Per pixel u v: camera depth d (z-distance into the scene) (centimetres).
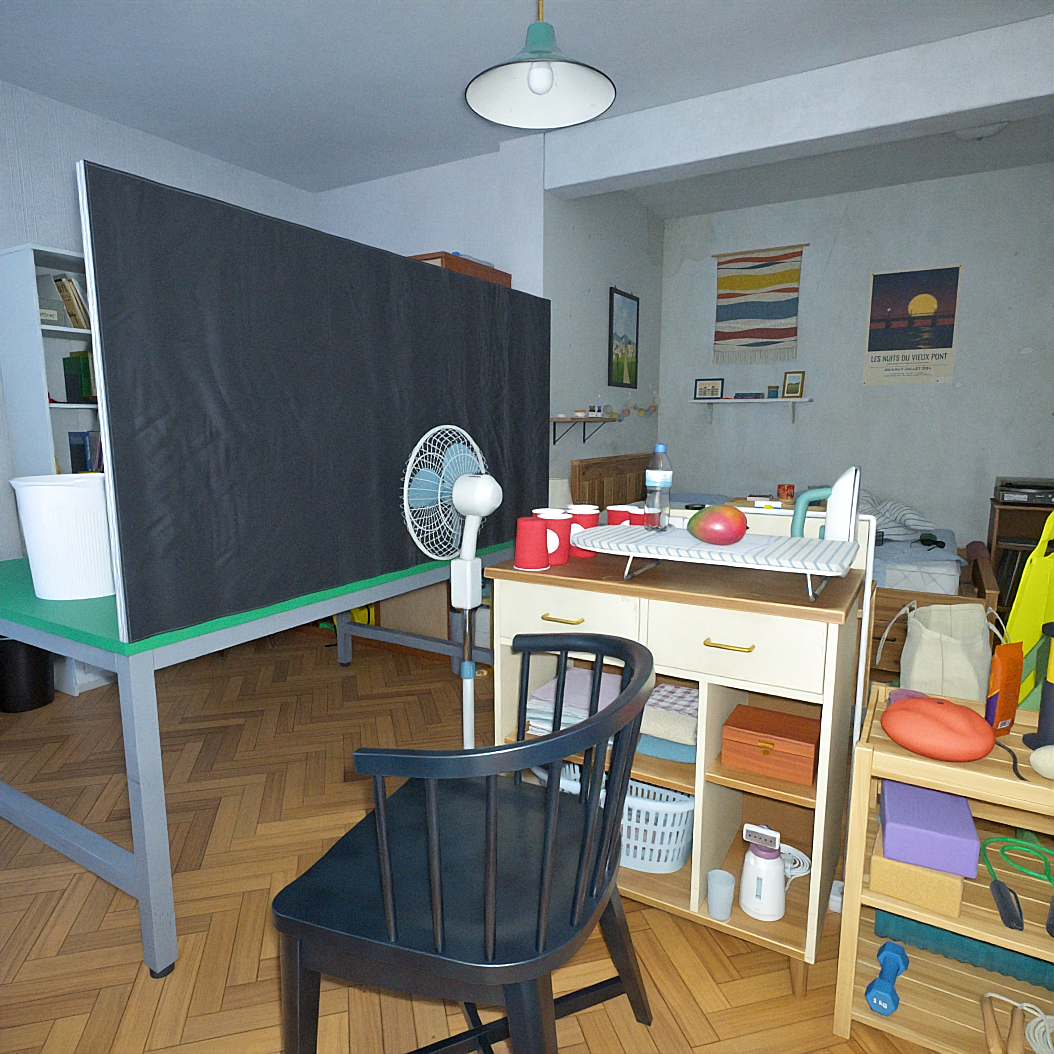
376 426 193.8
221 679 330.7
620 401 462.6
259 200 412.4
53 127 316.4
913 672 172.0
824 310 460.1
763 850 154.1
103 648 143.5
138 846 148.7
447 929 103.0
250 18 252.6
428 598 352.7
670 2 243.0
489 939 95.4
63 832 168.5
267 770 244.3
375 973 103.3
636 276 469.4
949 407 432.2
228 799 225.6
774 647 139.4
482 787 142.7
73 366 320.3
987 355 419.0
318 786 233.6
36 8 246.4
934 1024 134.2
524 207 362.6
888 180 422.4
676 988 150.3
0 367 306.0
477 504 186.6
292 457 170.1
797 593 143.8
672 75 294.3
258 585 163.4
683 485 523.7
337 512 183.6
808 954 144.5
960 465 433.3
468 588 194.1
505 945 99.4
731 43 269.4
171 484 143.4
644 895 162.5
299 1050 109.1
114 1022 141.8
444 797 140.1
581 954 159.9
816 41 268.0
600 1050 135.4
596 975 153.8
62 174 321.1
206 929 167.8
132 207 132.5
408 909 107.9
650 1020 140.8
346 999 147.4
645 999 139.9
